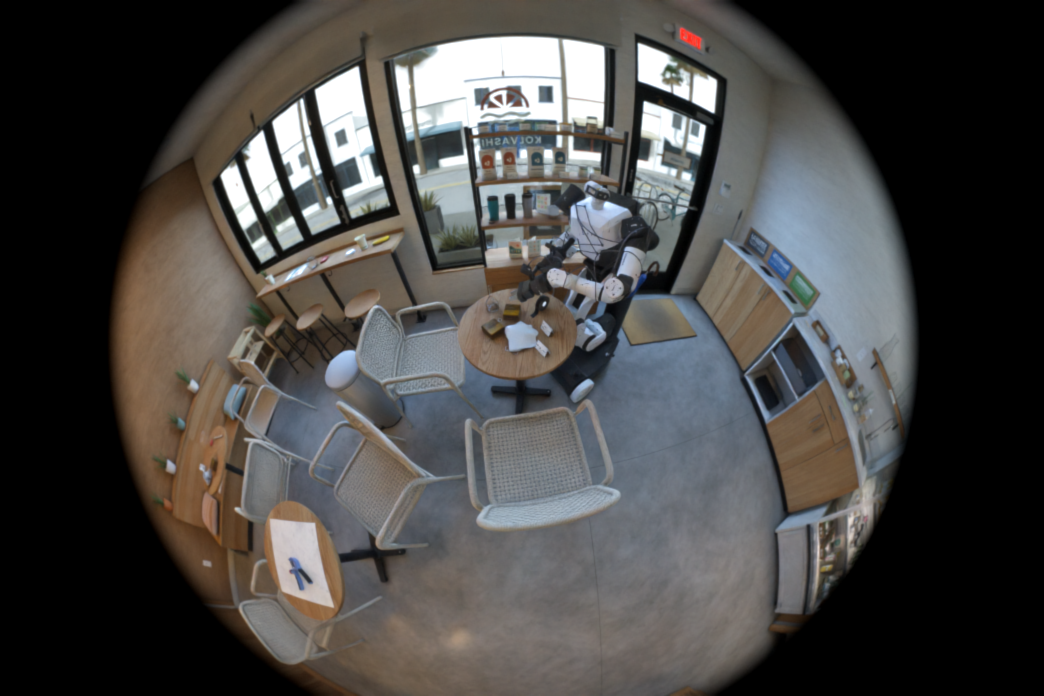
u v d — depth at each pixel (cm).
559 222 140.8
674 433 137.9
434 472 134.3
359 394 117.9
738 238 163.1
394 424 155.7
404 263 188.7
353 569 79.8
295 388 177.3
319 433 147.6
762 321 127.0
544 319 114.8
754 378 141.7
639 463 128.8
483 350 104.5
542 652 47.9
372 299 152.1
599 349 171.6
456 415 161.5
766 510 72.8
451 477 111.4
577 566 90.5
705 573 62.8
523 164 129.1
